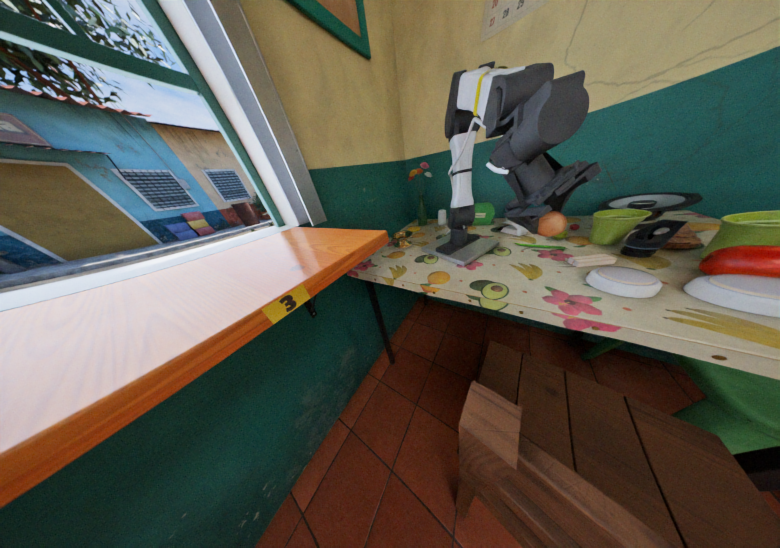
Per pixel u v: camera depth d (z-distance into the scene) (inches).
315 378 28.27
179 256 16.79
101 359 6.12
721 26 20.06
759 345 10.73
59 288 12.98
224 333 6.36
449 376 38.13
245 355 19.42
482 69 14.85
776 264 13.01
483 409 5.01
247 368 19.83
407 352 44.64
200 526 19.66
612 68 22.83
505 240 26.27
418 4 27.98
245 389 20.07
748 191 23.33
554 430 16.71
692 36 20.62
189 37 14.98
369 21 26.42
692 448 15.59
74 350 6.78
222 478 20.16
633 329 12.10
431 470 27.30
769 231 14.27
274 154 18.41
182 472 17.44
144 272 13.81
